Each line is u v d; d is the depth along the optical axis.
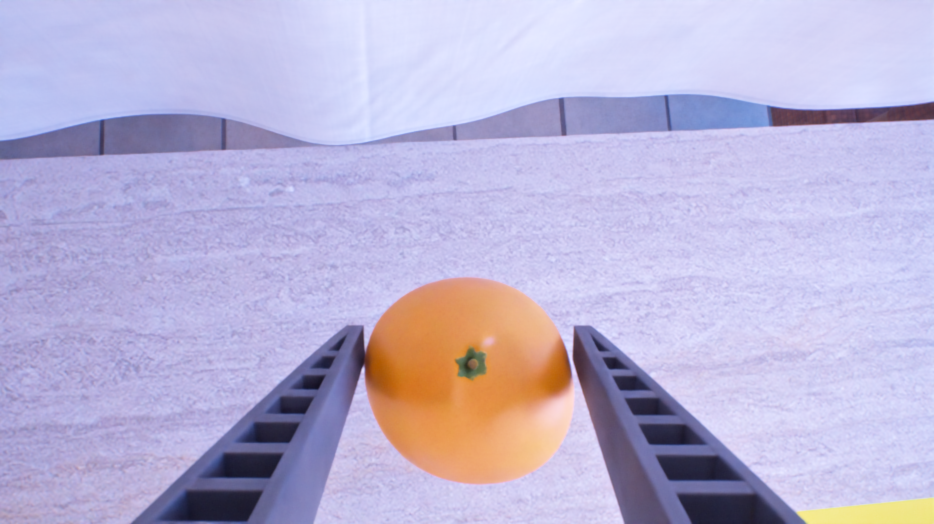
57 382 0.403
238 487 0.097
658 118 1.303
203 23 0.312
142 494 0.399
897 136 0.485
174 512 0.094
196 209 0.427
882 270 0.468
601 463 0.429
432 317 0.150
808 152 0.476
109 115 0.426
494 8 0.307
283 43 0.312
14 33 0.317
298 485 0.104
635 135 0.465
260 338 0.419
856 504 0.441
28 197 0.418
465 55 0.350
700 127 1.309
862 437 0.449
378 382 0.154
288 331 0.421
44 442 0.398
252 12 0.289
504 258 0.442
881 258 0.469
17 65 0.345
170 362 0.411
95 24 0.320
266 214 0.431
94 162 0.425
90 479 0.397
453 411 0.143
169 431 0.405
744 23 0.377
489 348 0.146
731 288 0.455
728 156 0.469
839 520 0.438
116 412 0.404
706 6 0.352
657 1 0.344
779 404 0.446
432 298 0.155
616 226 0.453
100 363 0.407
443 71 0.364
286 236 0.430
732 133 0.472
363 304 0.428
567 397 0.155
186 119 1.210
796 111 0.958
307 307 0.425
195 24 0.315
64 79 0.370
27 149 1.174
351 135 0.428
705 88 0.464
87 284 0.413
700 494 0.095
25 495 0.392
